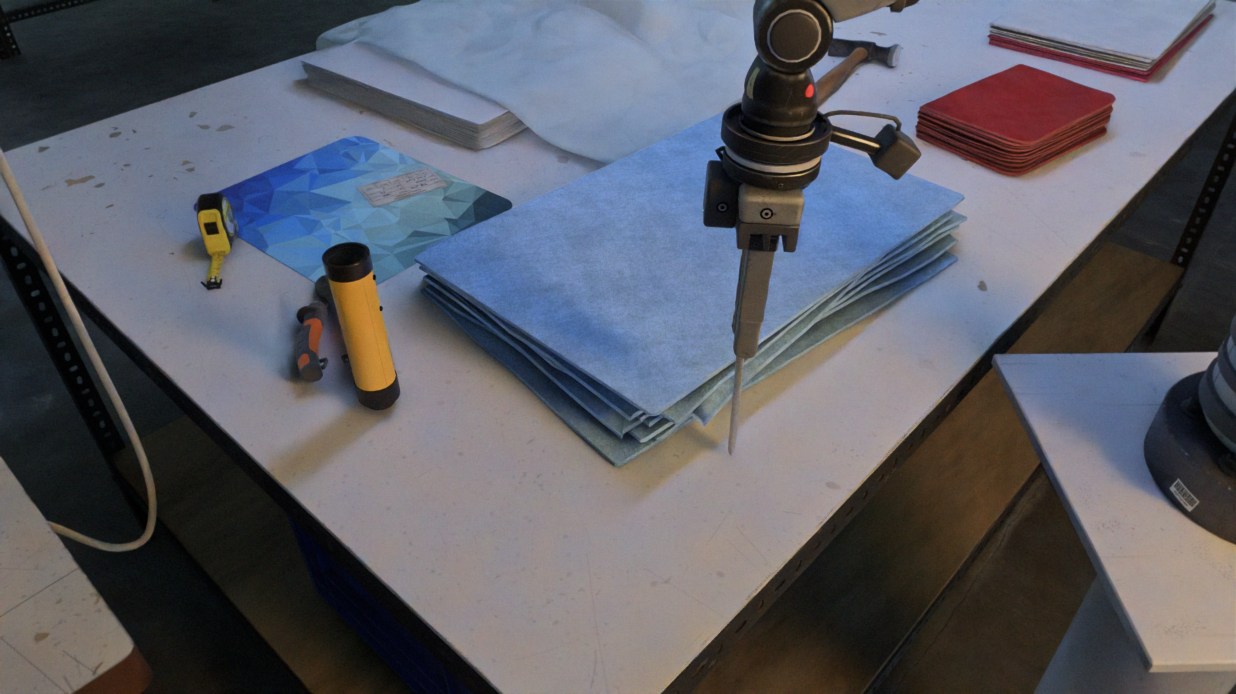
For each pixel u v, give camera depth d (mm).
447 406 810
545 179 1146
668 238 927
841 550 1374
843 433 776
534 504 718
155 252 1023
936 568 1344
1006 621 1500
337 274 707
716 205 589
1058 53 1442
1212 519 667
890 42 1516
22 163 1209
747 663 1225
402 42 1391
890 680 1419
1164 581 638
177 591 1570
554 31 1376
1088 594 867
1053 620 1499
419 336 892
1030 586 1554
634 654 610
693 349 783
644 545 684
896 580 1329
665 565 669
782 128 546
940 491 1465
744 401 810
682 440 772
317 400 819
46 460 1828
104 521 1698
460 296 912
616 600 645
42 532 700
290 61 1486
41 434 1889
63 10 4141
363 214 1081
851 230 935
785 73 525
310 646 1254
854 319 897
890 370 841
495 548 683
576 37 1373
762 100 537
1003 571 1580
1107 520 683
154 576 1596
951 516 1423
